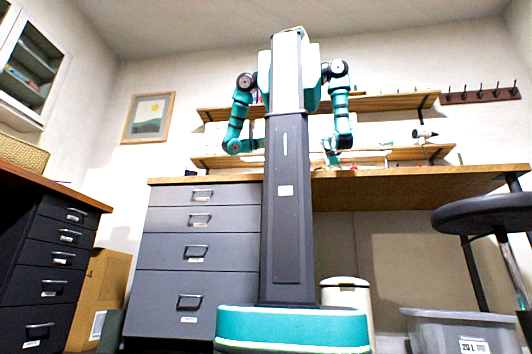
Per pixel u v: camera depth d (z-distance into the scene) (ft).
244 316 2.396
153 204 4.697
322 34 8.060
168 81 8.455
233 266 4.083
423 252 5.493
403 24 7.702
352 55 7.719
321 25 7.793
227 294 3.942
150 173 7.250
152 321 3.960
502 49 7.020
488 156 6.031
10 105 5.136
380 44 7.714
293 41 3.823
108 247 6.617
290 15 7.542
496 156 6.005
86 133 7.623
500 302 4.995
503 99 6.442
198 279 4.089
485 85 6.707
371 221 5.886
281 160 3.080
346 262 5.648
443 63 7.141
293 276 2.583
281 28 7.918
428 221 5.703
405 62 7.343
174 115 7.889
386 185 4.585
